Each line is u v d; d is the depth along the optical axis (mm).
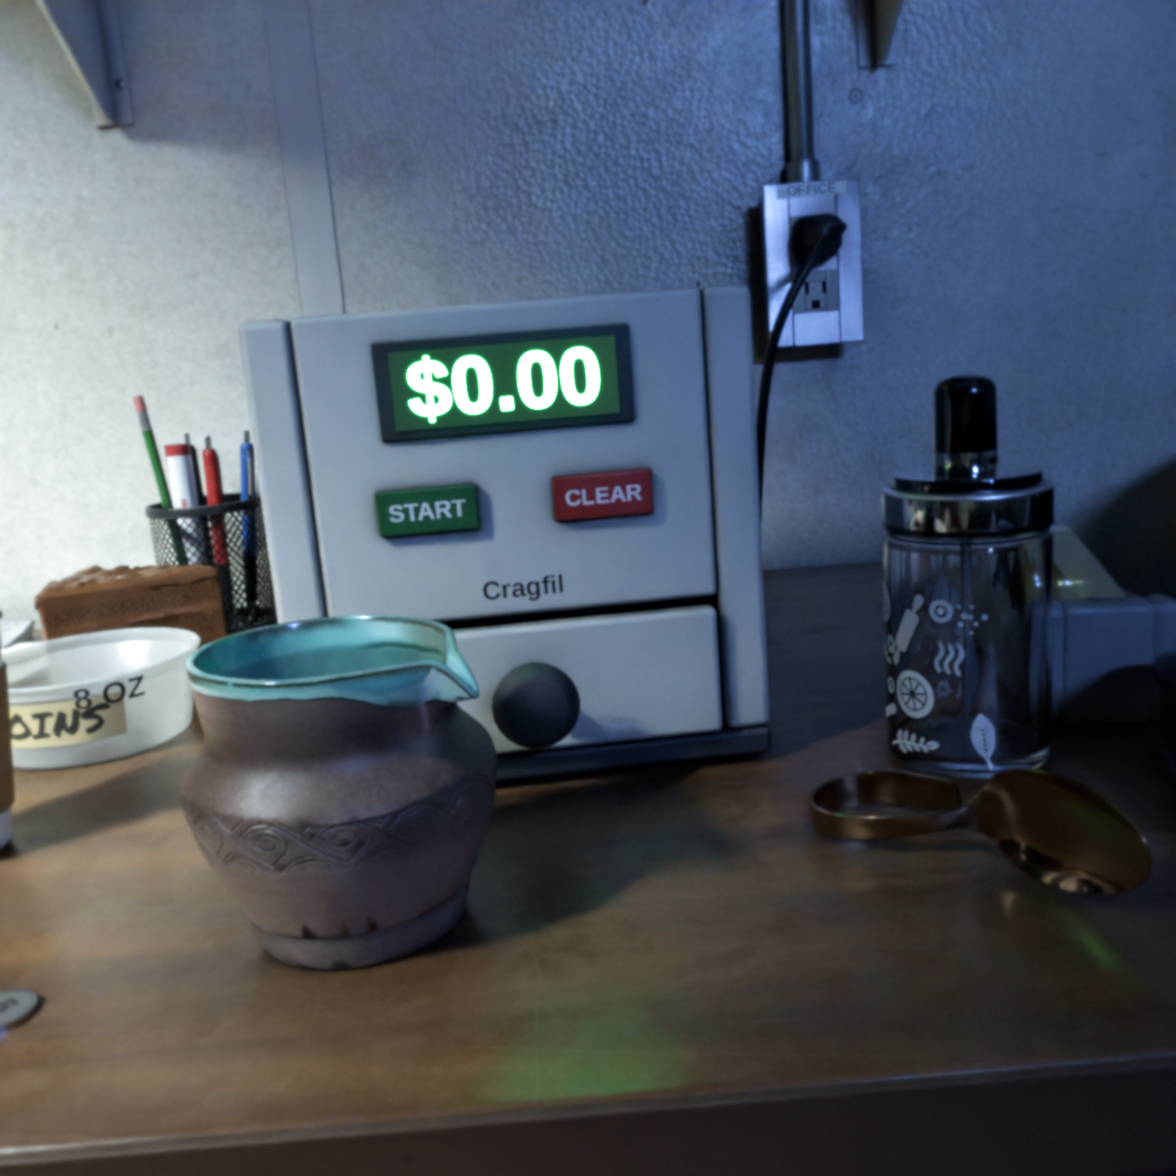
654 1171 264
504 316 421
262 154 801
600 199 813
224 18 782
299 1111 268
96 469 844
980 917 331
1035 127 810
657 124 803
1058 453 859
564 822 423
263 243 814
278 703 307
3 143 796
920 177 815
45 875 413
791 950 322
